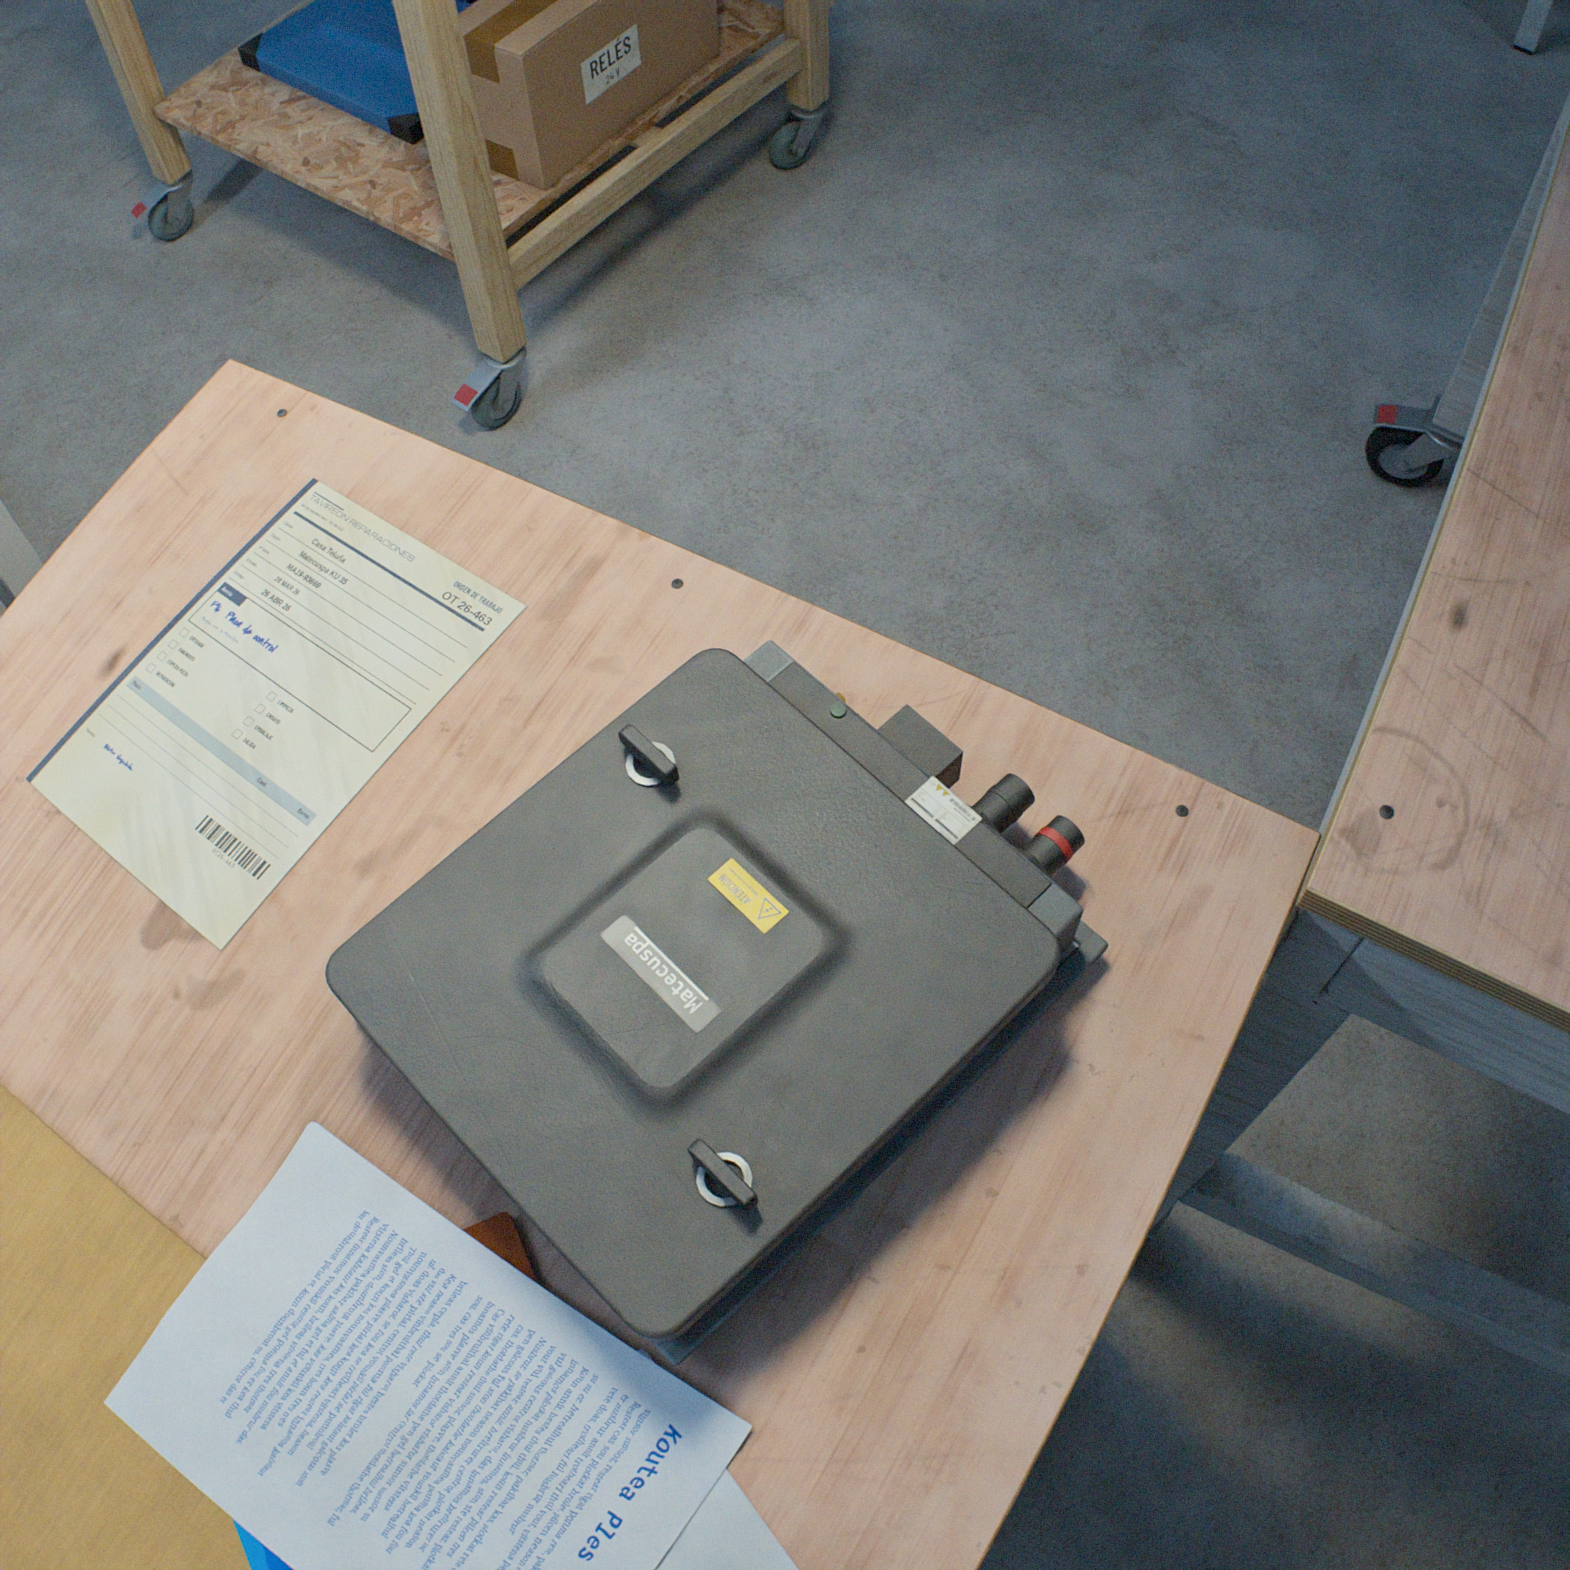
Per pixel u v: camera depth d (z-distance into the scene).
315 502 0.709
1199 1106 0.568
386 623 0.673
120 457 1.768
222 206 2.006
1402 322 1.884
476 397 1.692
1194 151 2.048
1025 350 1.840
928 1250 0.542
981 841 0.571
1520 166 2.072
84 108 2.160
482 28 1.495
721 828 0.553
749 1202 0.481
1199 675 1.610
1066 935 0.564
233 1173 0.551
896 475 1.739
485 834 0.559
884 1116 0.508
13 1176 0.541
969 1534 0.491
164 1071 0.570
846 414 1.785
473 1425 0.503
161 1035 0.577
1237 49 2.188
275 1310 0.520
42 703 0.655
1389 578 1.677
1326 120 2.101
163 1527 0.478
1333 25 2.239
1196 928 0.604
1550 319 0.755
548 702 0.654
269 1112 0.563
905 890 0.549
